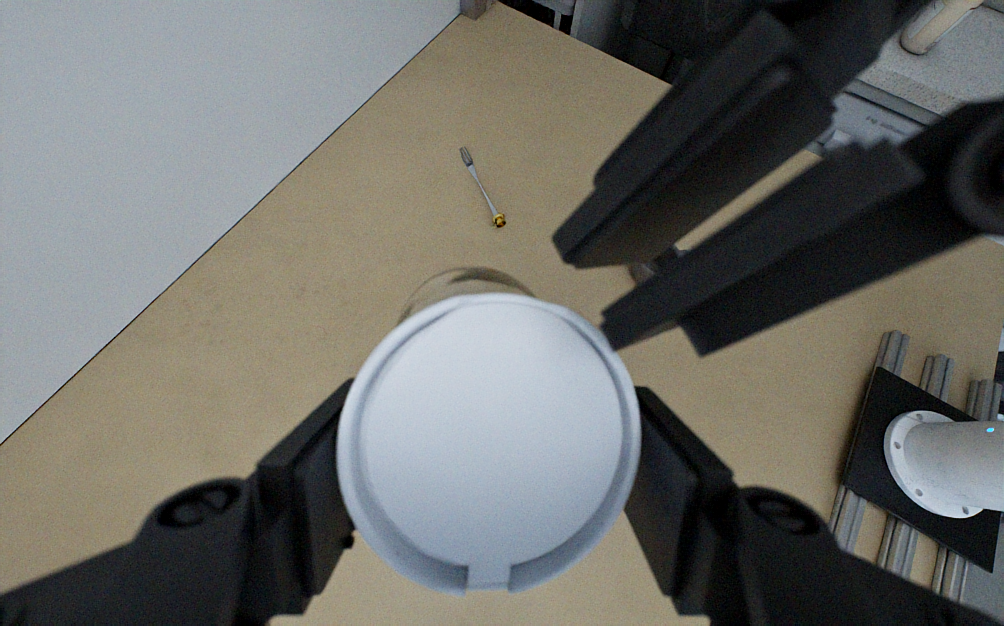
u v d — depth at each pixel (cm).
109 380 45.8
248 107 46.6
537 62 67.5
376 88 62.9
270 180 54.8
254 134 49.1
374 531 7.2
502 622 39.7
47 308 39.9
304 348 48.3
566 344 7.8
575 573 41.5
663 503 7.1
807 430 48.0
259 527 5.5
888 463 44.3
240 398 45.9
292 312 49.8
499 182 58.4
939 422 43.8
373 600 39.8
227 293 50.2
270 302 50.1
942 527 42.5
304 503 6.1
